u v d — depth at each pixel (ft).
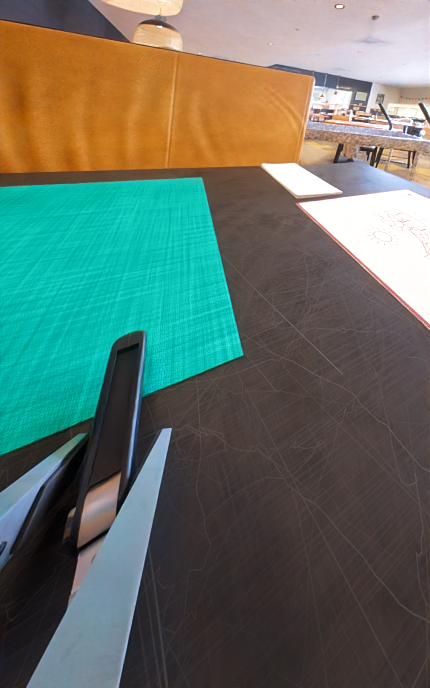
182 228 0.919
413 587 0.268
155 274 0.676
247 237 0.912
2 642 0.221
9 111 2.230
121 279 0.646
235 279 0.694
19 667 0.213
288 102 3.521
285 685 0.217
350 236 0.995
